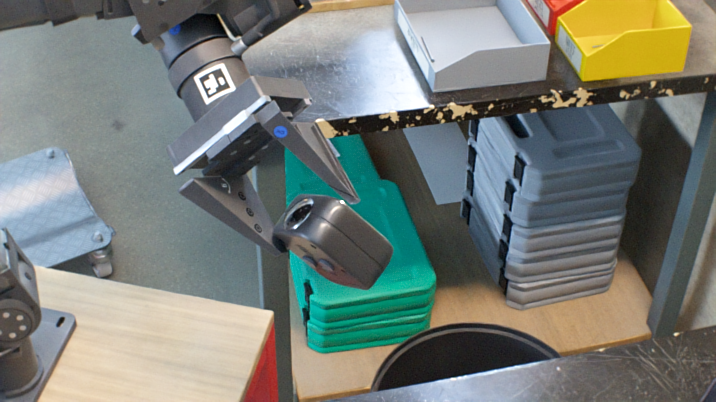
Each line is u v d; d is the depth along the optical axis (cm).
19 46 298.2
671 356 108.0
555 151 176.6
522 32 150.7
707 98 158.0
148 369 105.7
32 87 282.5
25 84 283.5
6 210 230.4
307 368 182.0
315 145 83.6
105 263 223.9
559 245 184.0
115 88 282.1
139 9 78.8
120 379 104.6
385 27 155.0
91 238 219.9
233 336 109.4
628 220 211.4
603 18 152.3
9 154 260.3
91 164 257.6
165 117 272.4
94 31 304.0
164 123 270.5
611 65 144.9
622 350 108.7
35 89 281.7
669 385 105.0
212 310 112.1
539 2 156.4
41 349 105.9
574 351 186.3
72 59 292.8
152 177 254.2
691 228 171.3
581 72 145.5
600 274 192.6
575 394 104.3
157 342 108.5
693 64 150.1
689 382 105.3
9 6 76.2
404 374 163.3
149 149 262.3
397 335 185.0
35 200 233.2
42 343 106.5
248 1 82.5
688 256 175.7
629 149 177.1
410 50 150.4
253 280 228.9
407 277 181.3
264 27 82.8
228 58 83.4
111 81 284.6
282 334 164.3
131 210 245.2
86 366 105.7
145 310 111.9
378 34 153.5
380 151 227.3
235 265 232.3
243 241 238.0
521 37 151.4
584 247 185.9
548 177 172.7
